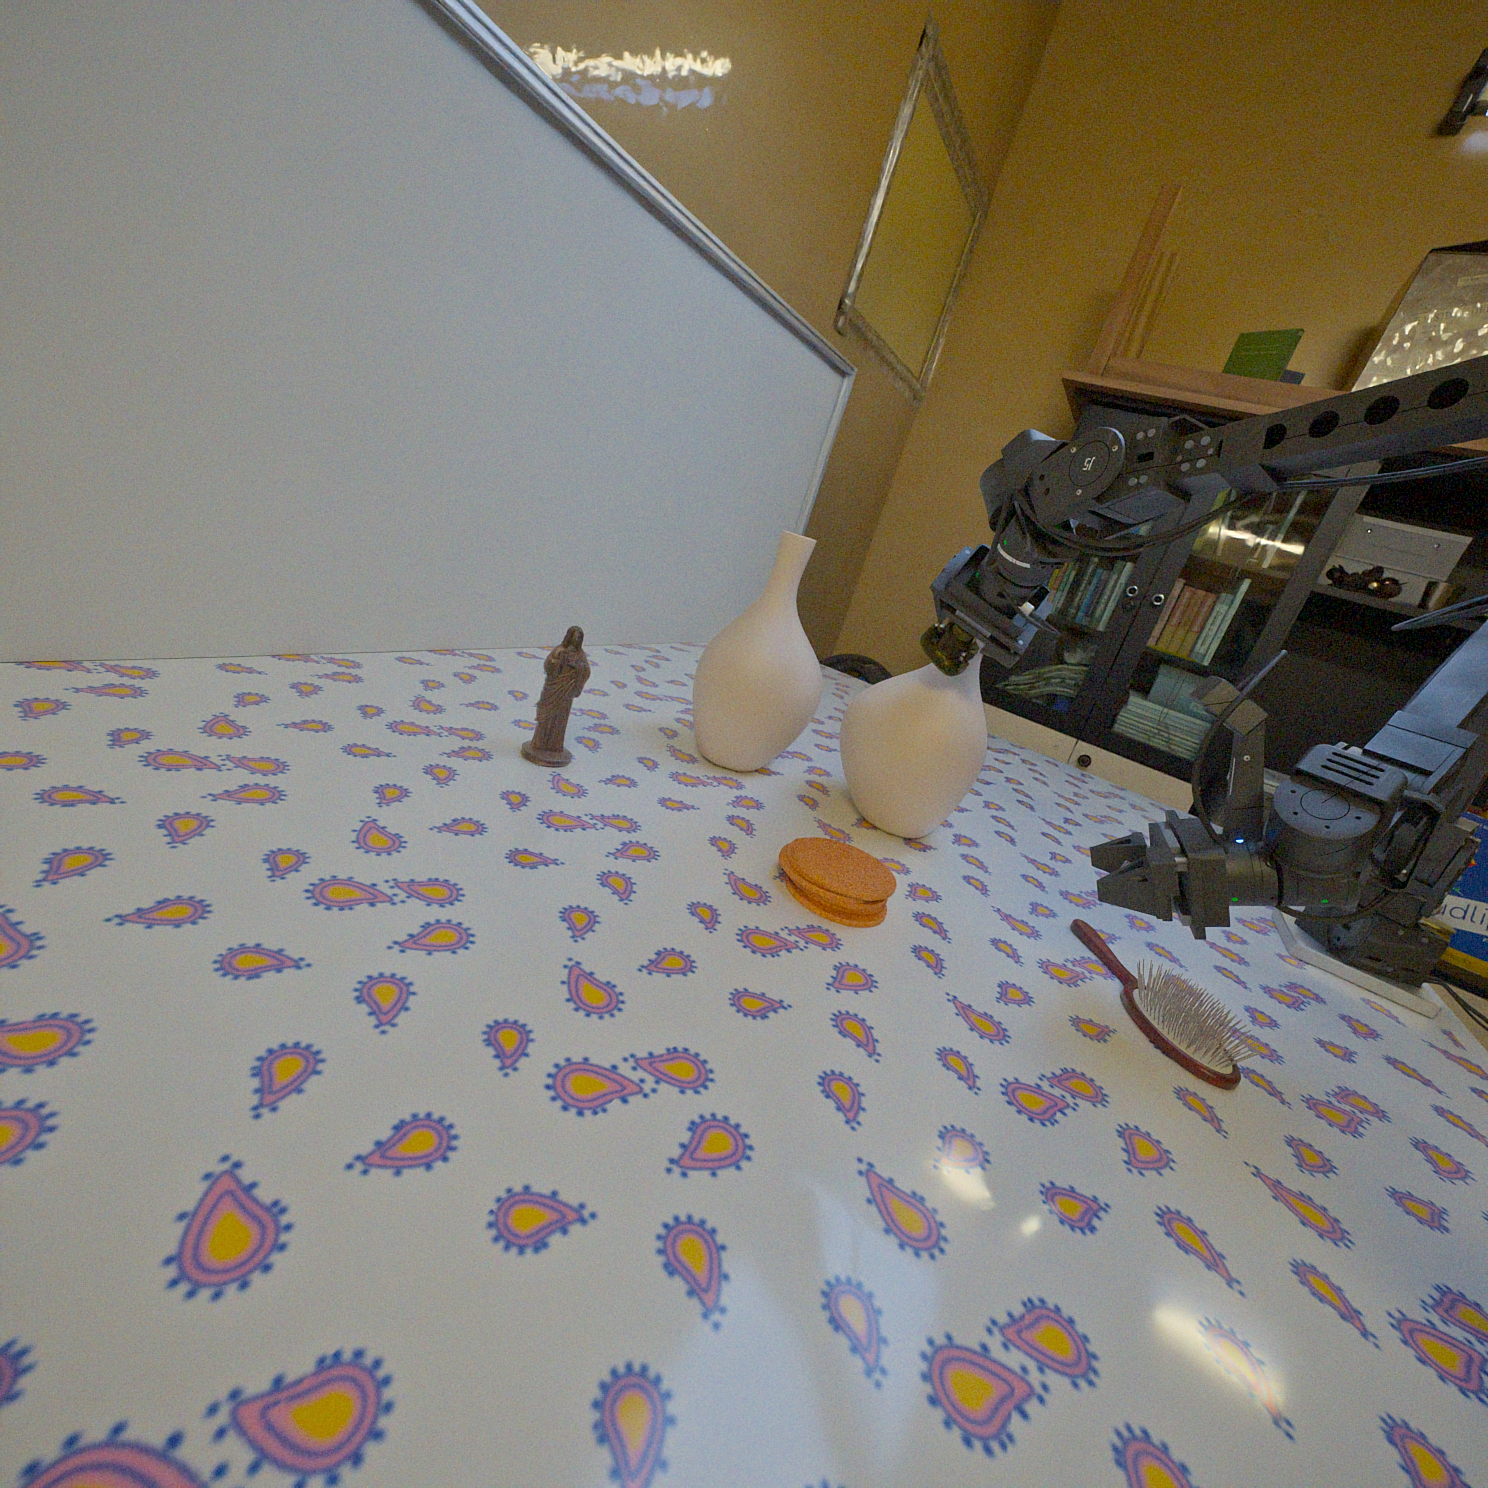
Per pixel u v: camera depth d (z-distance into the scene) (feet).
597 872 2.017
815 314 6.050
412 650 3.313
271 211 2.226
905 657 9.216
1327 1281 1.417
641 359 3.789
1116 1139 1.607
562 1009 1.481
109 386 2.075
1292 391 5.858
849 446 7.602
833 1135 1.379
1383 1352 1.310
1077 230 7.773
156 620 2.399
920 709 2.733
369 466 2.795
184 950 1.333
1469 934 6.015
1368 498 6.839
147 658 2.421
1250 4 6.948
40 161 1.824
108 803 1.663
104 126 1.887
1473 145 6.368
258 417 2.411
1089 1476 0.975
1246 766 1.824
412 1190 1.049
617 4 3.518
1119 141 7.516
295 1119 1.097
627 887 1.991
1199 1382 1.143
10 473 1.982
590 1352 0.927
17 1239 0.875
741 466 5.003
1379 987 2.880
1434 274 5.601
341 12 2.192
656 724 3.373
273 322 2.340
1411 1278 1.499
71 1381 0.779
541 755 2.567
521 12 3.166
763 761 3.070
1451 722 1.906
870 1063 1.604
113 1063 1.099
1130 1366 1.130
